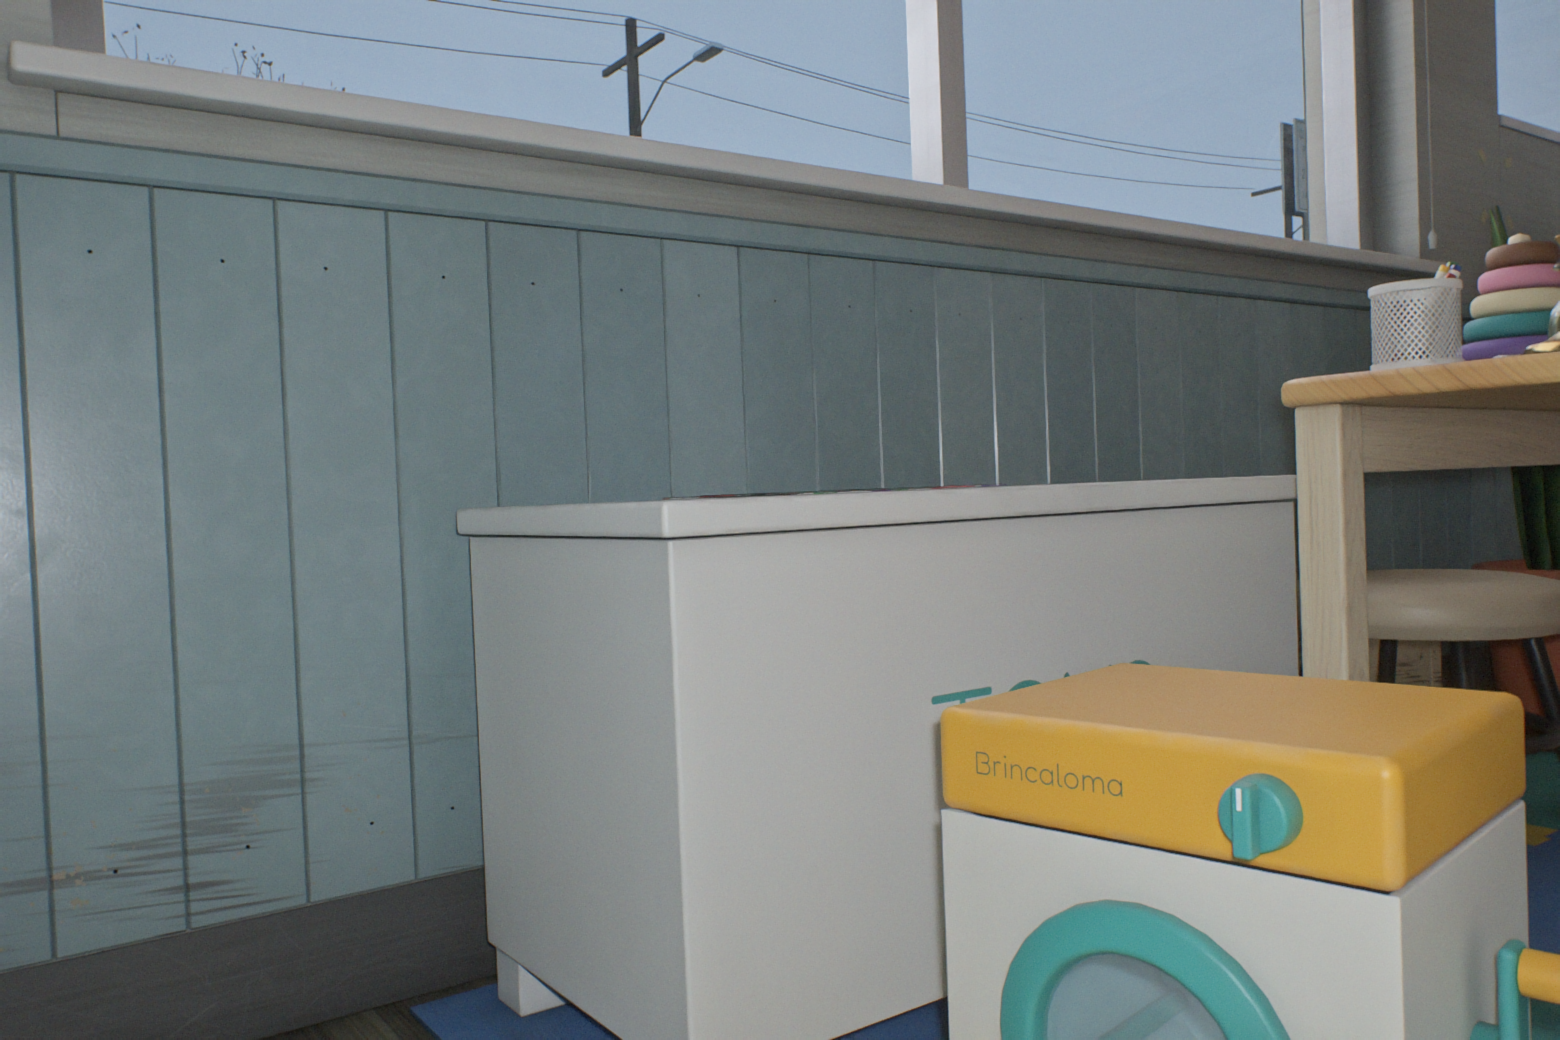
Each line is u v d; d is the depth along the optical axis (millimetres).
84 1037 914
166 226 945
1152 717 622
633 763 804
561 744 895
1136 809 593
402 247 1052
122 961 928
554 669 899
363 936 1034
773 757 797
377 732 1038
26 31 897
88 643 914
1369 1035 522
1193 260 1704
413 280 1058
